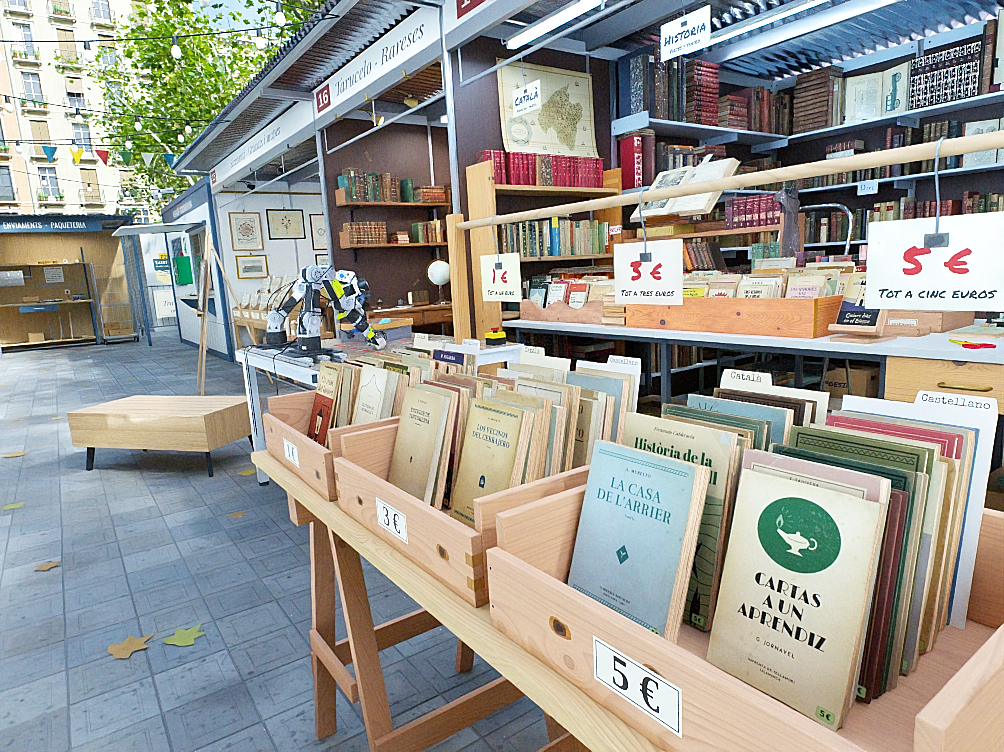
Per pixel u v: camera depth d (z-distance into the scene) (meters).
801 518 0.517
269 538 2.712
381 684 1.195
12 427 5.250
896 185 4.140
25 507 3.269
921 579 0.525
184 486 3.467
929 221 0.720
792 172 0.834
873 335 1.933
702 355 4.564
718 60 4.229
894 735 0.469
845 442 0.560
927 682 0.524
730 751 0.424
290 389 6.330
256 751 1.488
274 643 1.923
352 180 4.966
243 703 1.657
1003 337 1.898
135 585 2.346
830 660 0.482
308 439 1.121
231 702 1.665
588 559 0.667
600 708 0.527
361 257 5.268
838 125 4.391
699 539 0.617
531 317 3.368
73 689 1.754
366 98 4.130
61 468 3.957
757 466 0.565
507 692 1.323
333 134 5.015
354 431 1.054
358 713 1.597
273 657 1.852
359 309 2.861
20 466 4.051
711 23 3.802
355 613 1.186
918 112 3.996
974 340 1.871
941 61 3.851
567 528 0.690
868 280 0.783
